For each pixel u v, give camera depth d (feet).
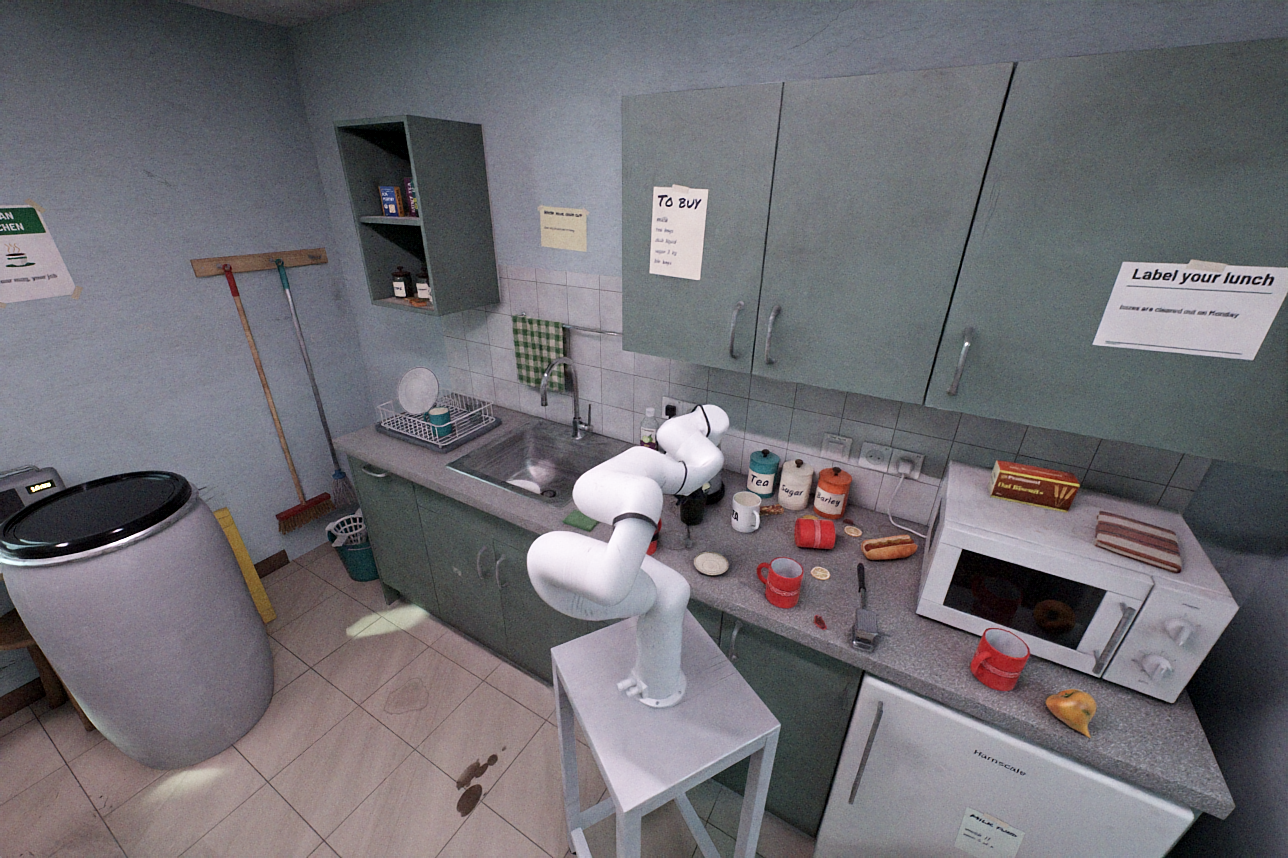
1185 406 3.020
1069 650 3.516
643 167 4.186
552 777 5.775
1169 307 2.900
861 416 5.063
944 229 3.305
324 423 8.691
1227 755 3.827
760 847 5.178
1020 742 3.342
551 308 6.593
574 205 5.893
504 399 7.709
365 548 8.164
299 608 8.046
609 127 5.336
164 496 5.262
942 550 3.715
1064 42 3.470
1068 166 2.903
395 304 6.536
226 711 5.809
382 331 8.722
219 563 5.565
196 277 7.014
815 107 3.424
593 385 6.704
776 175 3.698
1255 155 2.546
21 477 5.864
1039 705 3.347
